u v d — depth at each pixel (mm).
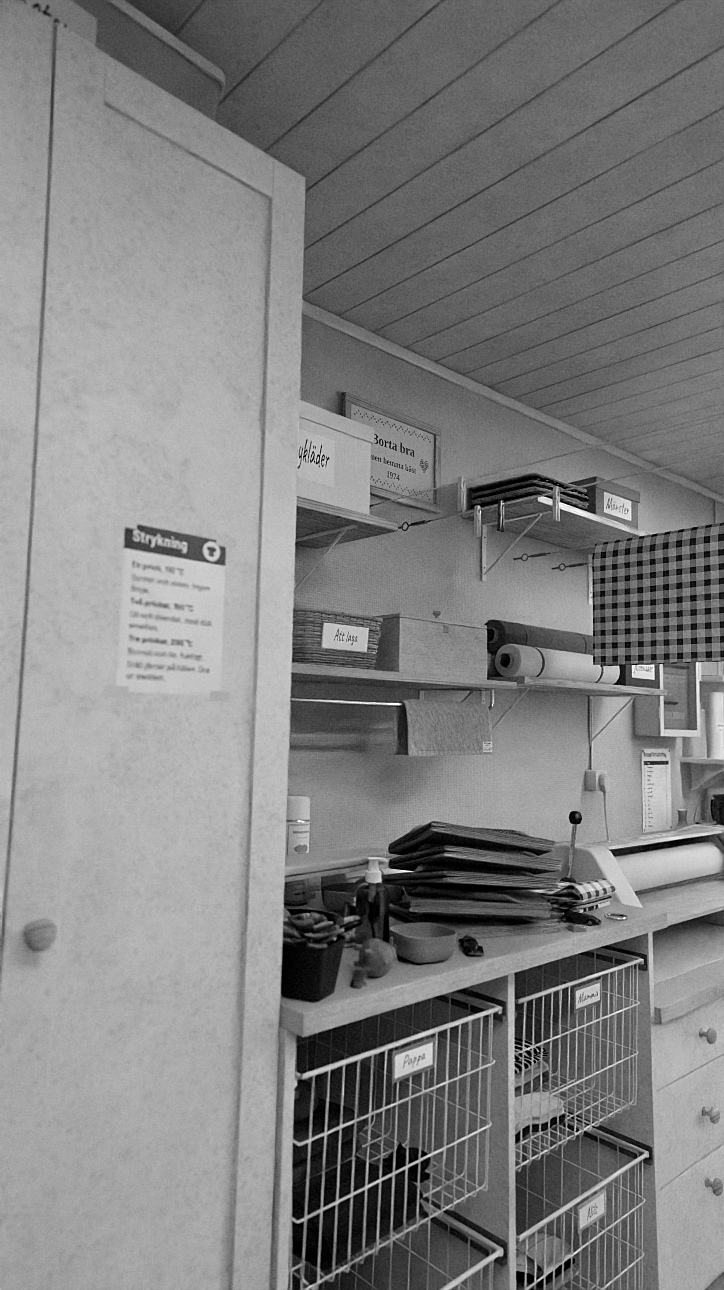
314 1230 1246
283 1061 1123
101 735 987
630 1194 1775
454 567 2340
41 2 1083
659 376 2393
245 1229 1076
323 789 1962
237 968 1098
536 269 1854
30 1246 897
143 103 1072
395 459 2181
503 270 1860
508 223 1691
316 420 1660
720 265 1832
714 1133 1949
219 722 1101
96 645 990
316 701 1694
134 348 1049
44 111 981
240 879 1109
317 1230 1246
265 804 1134
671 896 2218
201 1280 1039
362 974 1215
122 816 1000
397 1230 1592
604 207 1636
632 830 2912
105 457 1013
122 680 1009
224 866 1093
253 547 1156
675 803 3136
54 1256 921
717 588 2049
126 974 992
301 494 1627
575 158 1501
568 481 2768
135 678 1021
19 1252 889
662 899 2174
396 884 1657
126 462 1031
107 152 1042
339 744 2004
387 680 1802
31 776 921
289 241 1225
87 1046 956
